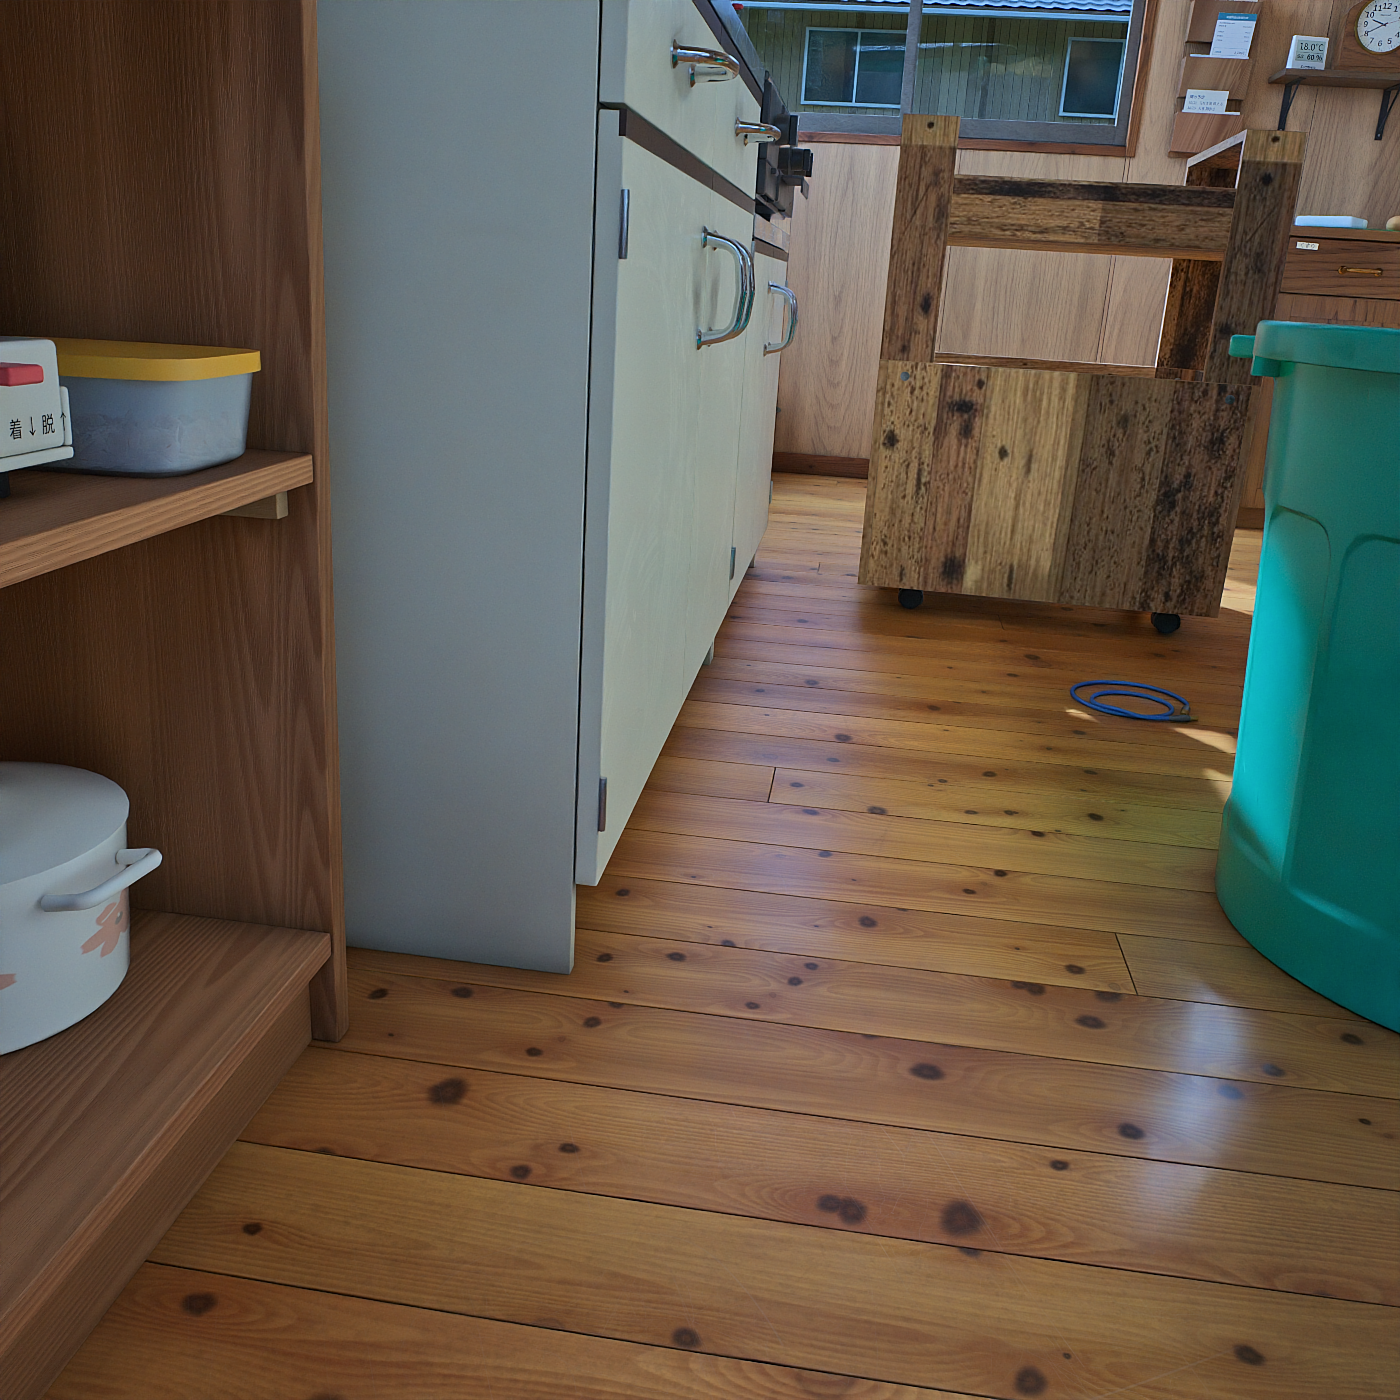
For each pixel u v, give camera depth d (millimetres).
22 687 849
